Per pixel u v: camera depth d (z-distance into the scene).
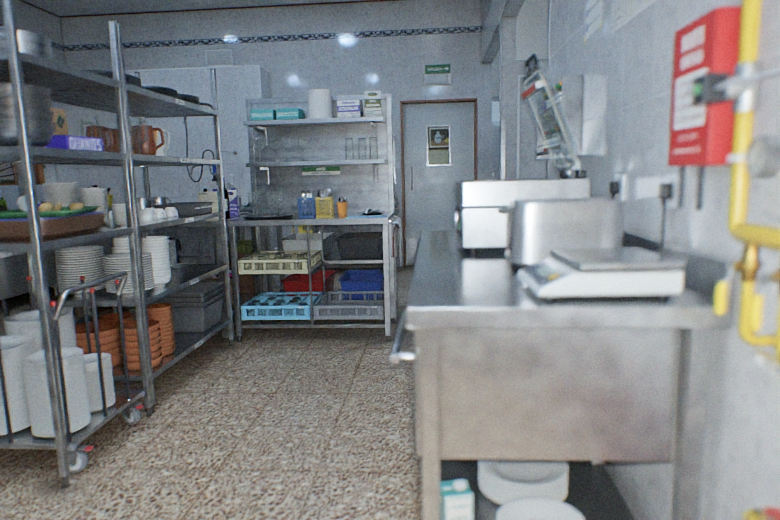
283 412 2.778
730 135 1.111
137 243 2.671
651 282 1.176
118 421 2.722
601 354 1.220
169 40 6.920
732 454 1.142
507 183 1.896
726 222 1.154
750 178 1.065
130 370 2.853
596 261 1.200
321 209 4.062
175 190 6.791
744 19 0.957
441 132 10.418
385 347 3.792
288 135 4.316
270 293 4.443
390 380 3.176
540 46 4.734
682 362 1.197
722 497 1.184
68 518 1.941
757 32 0.950
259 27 6.812
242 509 1.968
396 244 4.051
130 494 2.081
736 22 1.080
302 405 2.857
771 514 0.859
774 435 1.000
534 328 1.156
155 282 3.011
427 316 1.169
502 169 4.910
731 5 1.124
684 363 1.188
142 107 3.253
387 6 6.659
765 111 1.014
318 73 6.840
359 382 3.157
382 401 2.882
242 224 3.837
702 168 1.162
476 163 6.847
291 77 6.872
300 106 4.276
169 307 3.061
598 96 2.024
